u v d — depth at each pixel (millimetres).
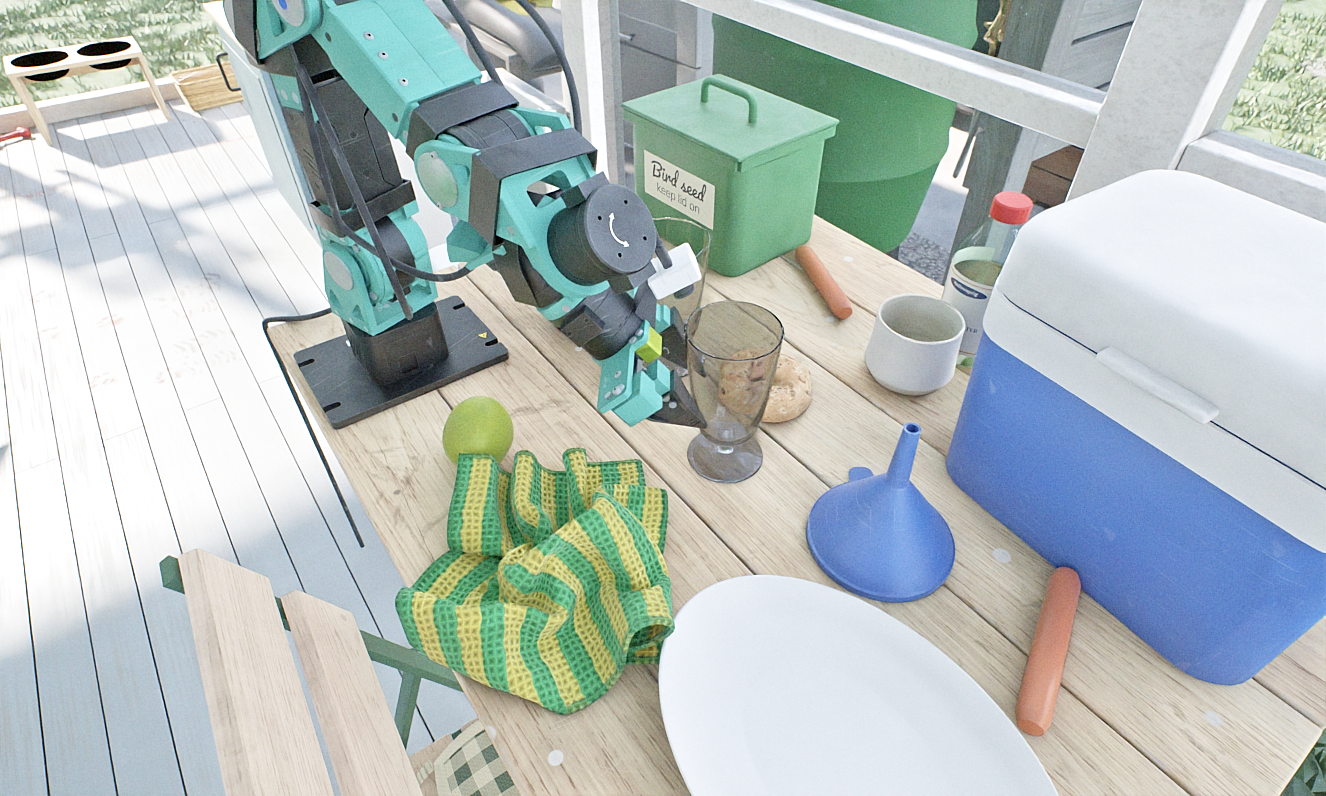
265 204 2513
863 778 455
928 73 940
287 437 1689
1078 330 479
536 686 489
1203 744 477
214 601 470
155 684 1253
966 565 579
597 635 524
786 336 797
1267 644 464
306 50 525
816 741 472
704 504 623
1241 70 723
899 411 710
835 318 821
